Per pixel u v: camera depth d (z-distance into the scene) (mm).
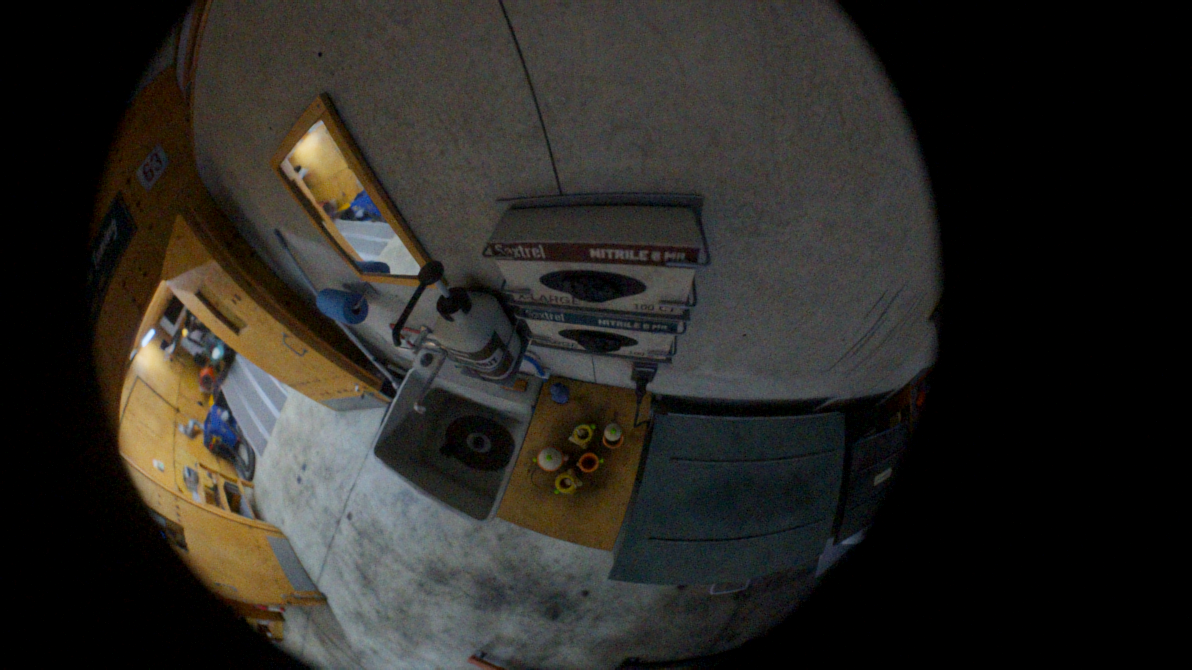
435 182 364
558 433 711
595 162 262
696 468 491
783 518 236
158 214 506
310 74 237
